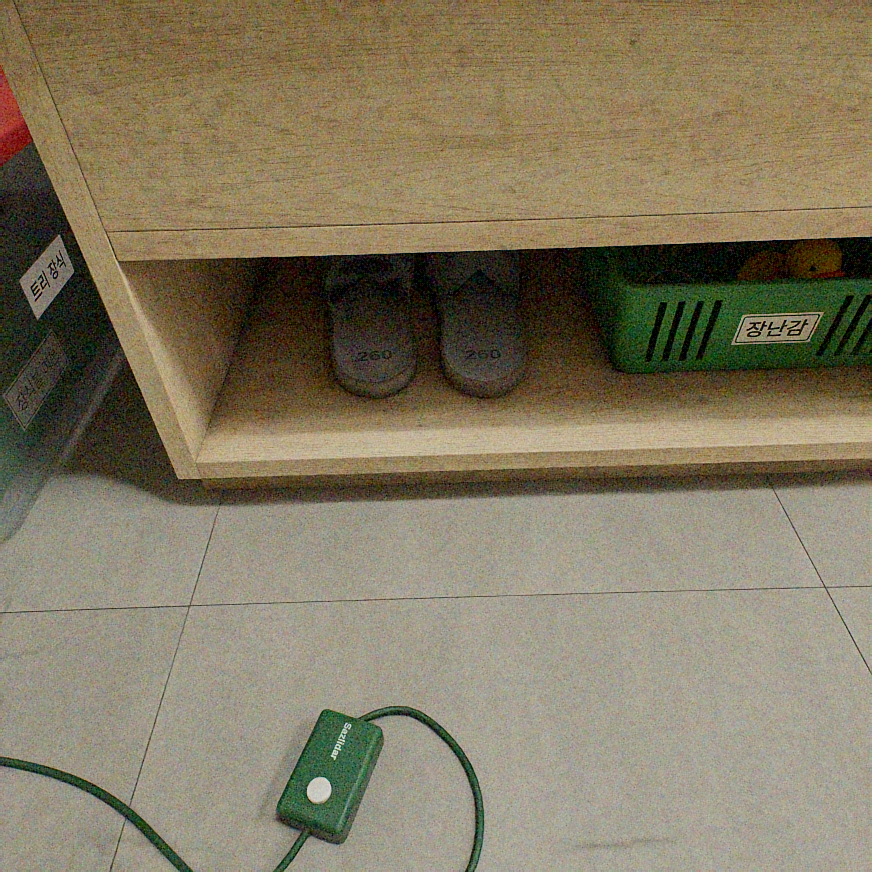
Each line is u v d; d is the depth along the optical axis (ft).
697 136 1.139
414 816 1.225
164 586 1.606
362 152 1.145
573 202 1.212
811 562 1.616
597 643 1.468
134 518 1.765
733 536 1.674
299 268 2.339
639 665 1.428
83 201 1.196
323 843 1.197
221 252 1.266
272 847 1.195
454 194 1.198
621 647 1.460
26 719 1.378
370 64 1.055
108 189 1.182
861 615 1.505
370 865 1.171
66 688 1.424
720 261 2.258
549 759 1.292
